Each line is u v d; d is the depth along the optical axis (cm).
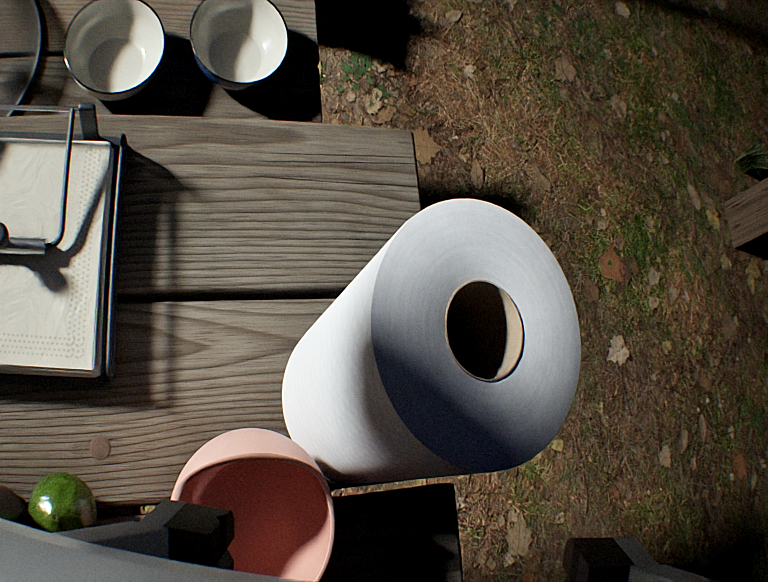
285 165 55.4
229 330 50.4
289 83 92.6
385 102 150.1
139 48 85.2
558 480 142.8
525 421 31.5
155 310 48.7
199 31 87.2
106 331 46.6
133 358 47.3
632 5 194.4
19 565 6.4
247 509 46.8
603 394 152.9
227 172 53.4
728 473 163.0
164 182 51.3
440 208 32.6
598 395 152.1
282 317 52.2
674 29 200.5
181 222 51.0
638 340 160.8
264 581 7.3
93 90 76.3
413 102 152.8
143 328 48.1
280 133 55.9
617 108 178.2
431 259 31.7
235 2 89.1
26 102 78.1
